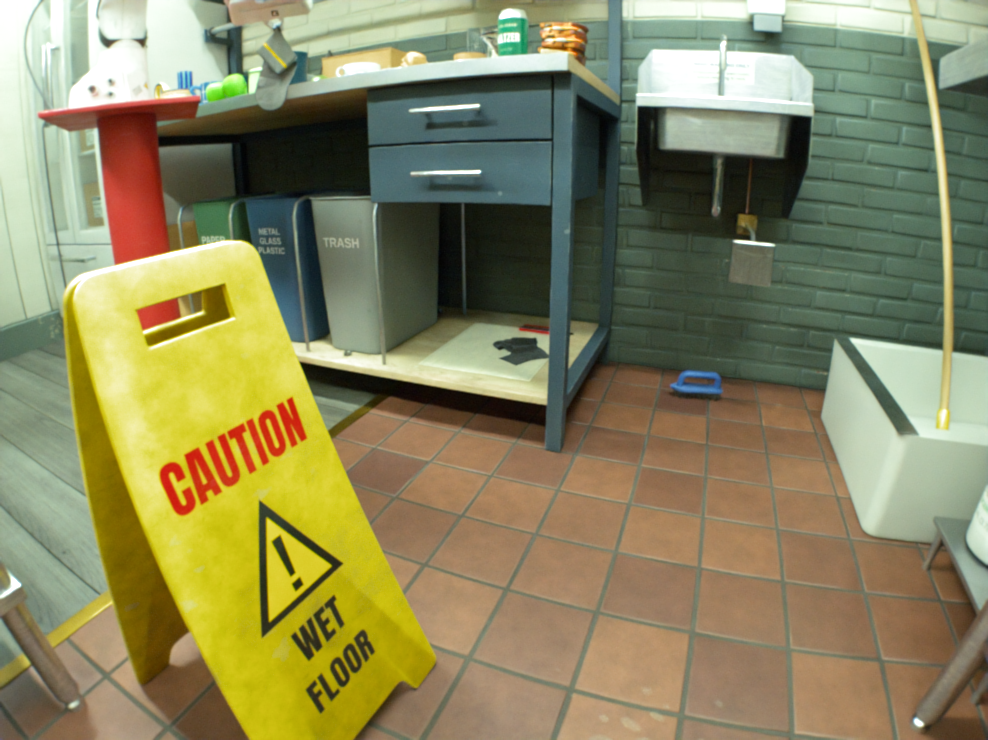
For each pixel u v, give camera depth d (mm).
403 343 1609
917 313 1379
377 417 1445
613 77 1483
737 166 1472
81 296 355
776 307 1562
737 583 825
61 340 2099
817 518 972
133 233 1011
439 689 653
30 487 1017
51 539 860
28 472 1075
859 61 1221
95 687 575
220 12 1890
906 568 796
